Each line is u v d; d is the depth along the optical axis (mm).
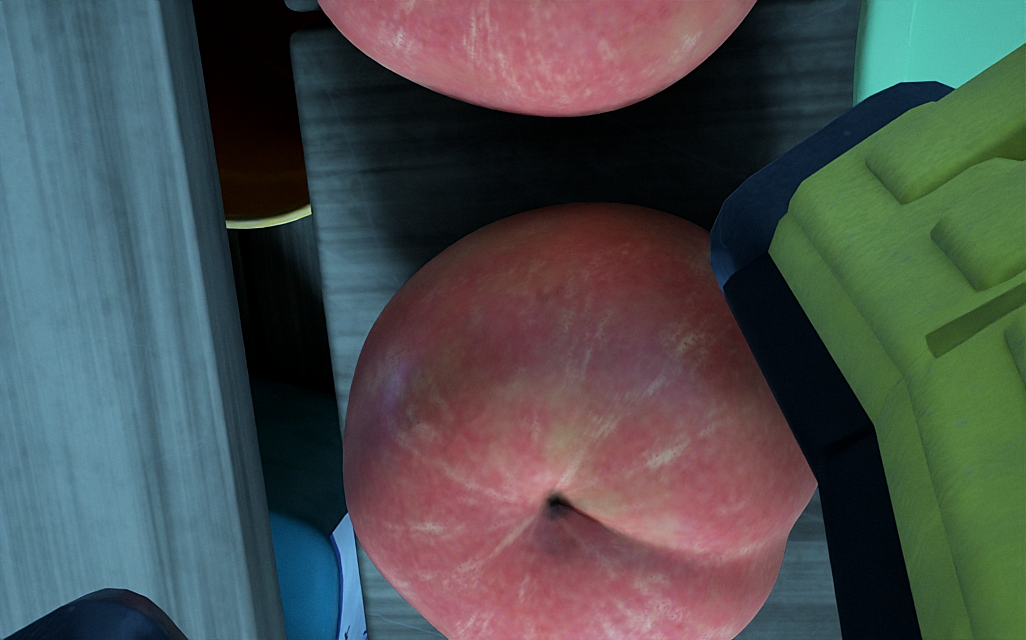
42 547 391
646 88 290
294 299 817
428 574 307
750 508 296
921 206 75
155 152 357
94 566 390
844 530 62
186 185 360
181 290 366
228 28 769
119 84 354
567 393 290
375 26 285
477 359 294
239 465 382
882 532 60
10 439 384
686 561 299
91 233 366
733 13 285
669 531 294
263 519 395
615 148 349
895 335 67
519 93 286
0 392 381
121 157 359
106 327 372
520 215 317
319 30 355
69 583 393
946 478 58
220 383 373
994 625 51
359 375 319
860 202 79
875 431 66
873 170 80
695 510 292
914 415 63
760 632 375
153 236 363
